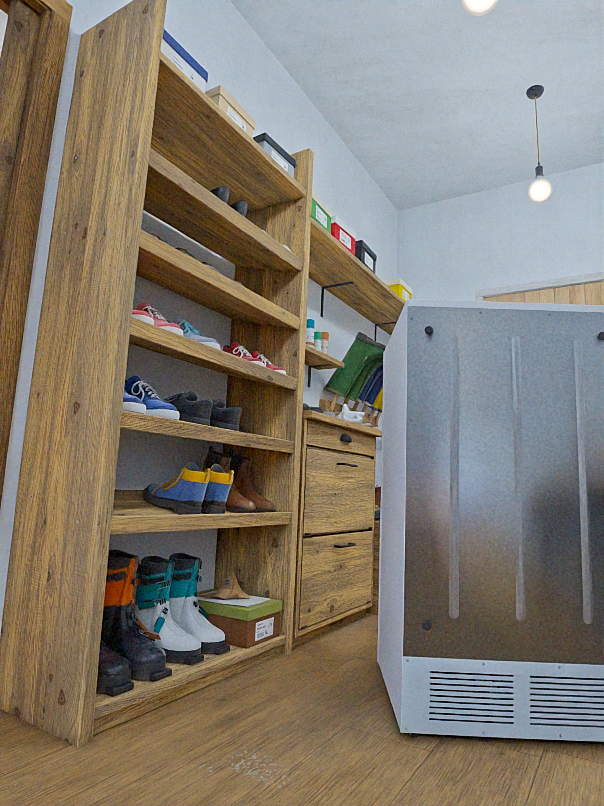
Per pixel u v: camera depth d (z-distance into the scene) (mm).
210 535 2142
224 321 2286
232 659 1663
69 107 1662
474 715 1358
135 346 1855
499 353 1433
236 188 2180
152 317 1591
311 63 2783
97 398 1337
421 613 1330
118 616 1533
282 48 2692
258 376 1874
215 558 2161
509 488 1372
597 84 2814
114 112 1515
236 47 2453
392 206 4134
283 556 1989
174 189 1612
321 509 2188
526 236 3669
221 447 2228
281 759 1171
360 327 3498
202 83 1728
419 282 4040
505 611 1322
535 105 2874
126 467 1796
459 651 1311
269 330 2201
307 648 2012
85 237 1484
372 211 3777
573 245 3495
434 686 1299
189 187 1606
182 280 1737
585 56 2636
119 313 1347
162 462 1938
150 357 1913
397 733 1324
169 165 1529
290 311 2161
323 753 1207
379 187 3918
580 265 3452
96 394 1342
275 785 1065
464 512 1367
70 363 1422
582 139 3266
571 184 3563
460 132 3270
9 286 1458
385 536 1766
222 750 1199
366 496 2574
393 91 2956
